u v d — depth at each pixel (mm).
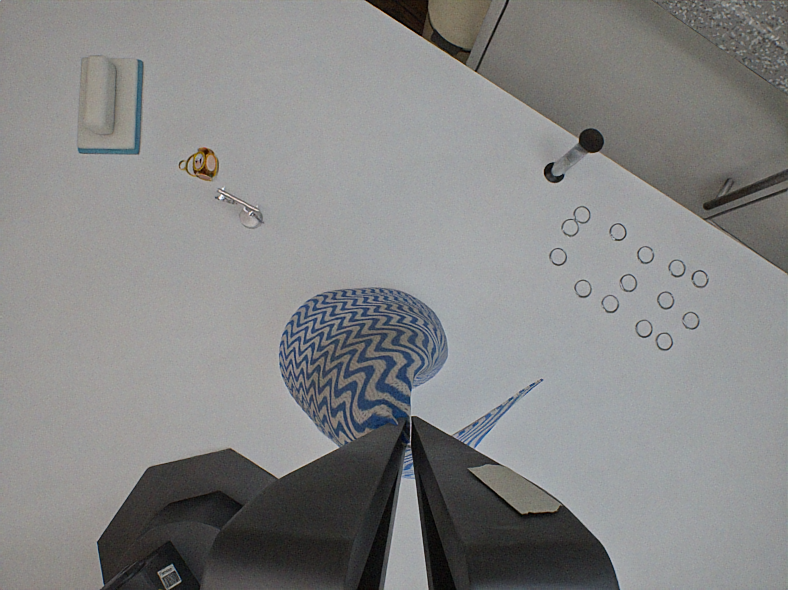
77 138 528
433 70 579
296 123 561
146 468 513
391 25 581
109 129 520
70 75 549
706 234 582
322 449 527
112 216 536
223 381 527
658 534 543
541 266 564
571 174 578
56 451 508
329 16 577
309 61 570
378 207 558
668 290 572
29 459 506
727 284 578
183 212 542
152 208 540
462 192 566
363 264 550
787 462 561
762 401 566
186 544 431
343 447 108
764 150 600
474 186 568
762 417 564
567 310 561
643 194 582
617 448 549
